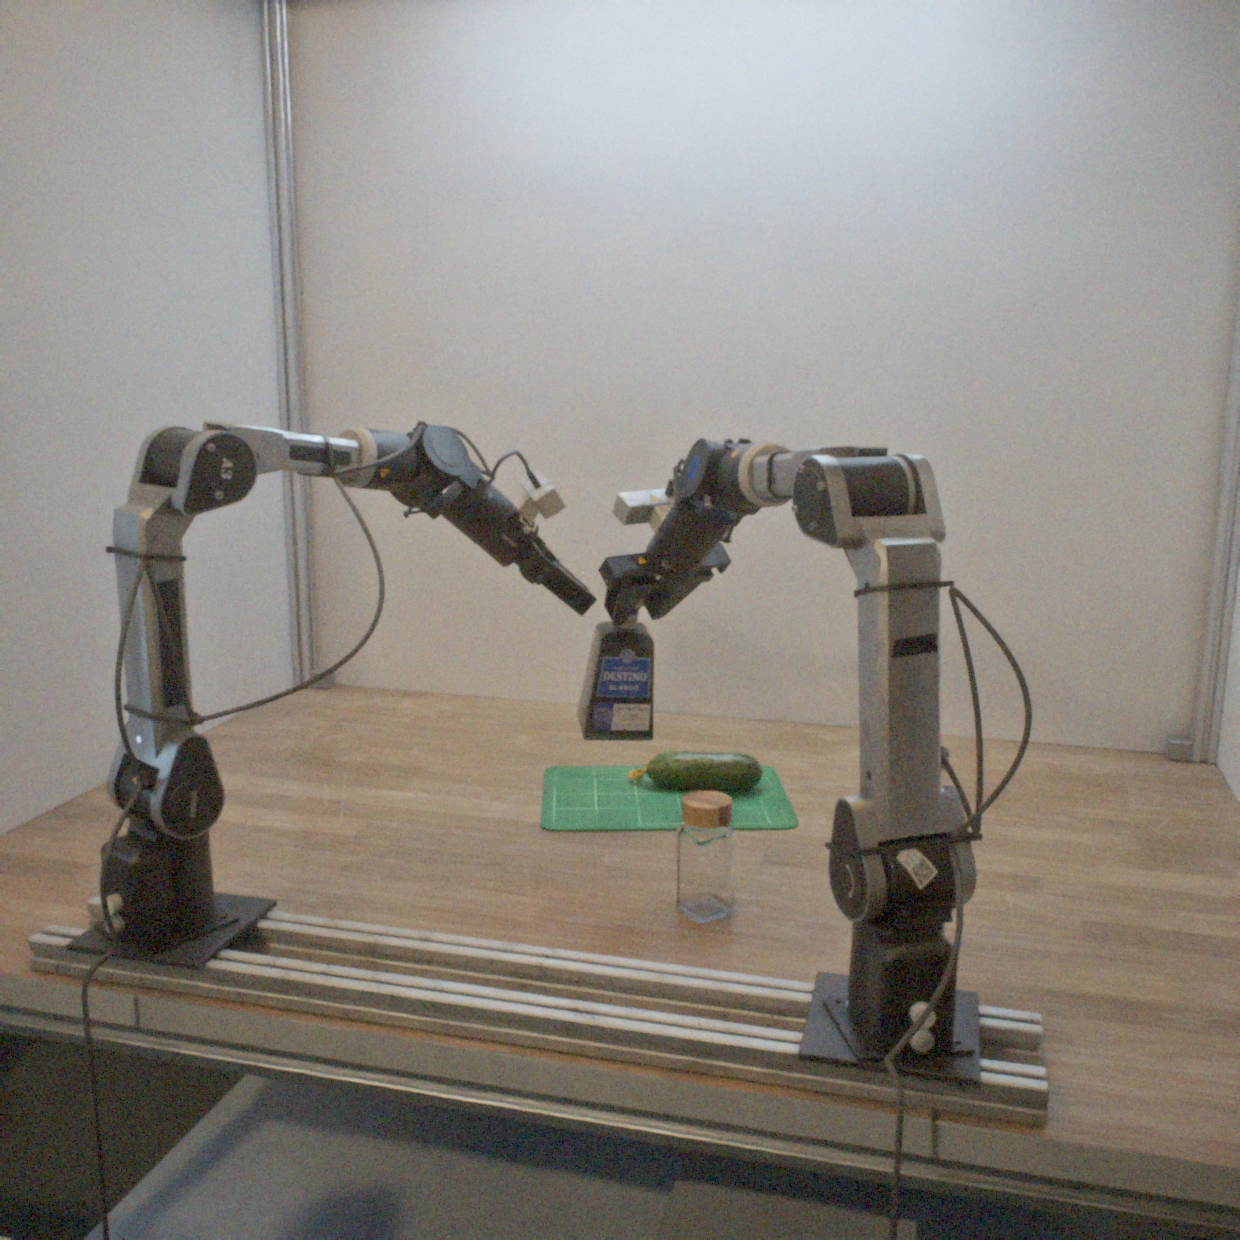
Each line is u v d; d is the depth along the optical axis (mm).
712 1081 954
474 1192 1672
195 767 1069
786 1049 942
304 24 1827
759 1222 1305
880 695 908
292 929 1128
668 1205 1330
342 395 1931
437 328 1870
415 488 1243
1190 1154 872
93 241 1499
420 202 1837
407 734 1785
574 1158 1743
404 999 1018
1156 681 1710
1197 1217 887
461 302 1852
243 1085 1907
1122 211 1603
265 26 1811
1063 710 1750
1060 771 1651
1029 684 1754
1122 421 1654
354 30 1810
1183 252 1595
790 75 1671
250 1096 1880
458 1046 1000
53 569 1468
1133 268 1613
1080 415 1665
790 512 1791
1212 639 1652
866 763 931
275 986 1048
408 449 1205
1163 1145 881
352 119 1837
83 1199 1996
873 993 925
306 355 1933
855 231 1691
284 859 1354
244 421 1838
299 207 1886
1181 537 1664
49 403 1444
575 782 1589
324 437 1147
